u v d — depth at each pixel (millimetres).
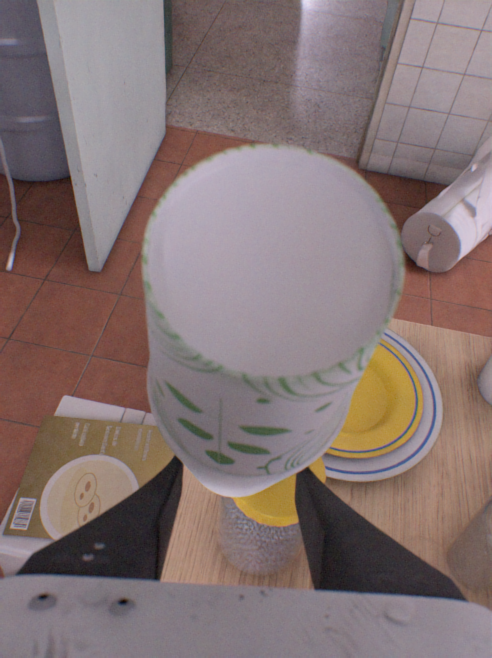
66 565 144
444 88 1998
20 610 118
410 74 1984
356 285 114
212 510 568
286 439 148
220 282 113
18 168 2021
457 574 547
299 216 119
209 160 117
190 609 122
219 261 115
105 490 863
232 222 118
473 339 751
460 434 652
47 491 854
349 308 112
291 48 3012
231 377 104
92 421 939
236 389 109
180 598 126
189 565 531
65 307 1688
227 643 112
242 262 115
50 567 143
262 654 109
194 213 118
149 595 127
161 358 128
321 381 107
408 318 1779
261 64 2857
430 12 1824
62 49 1244
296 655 110
